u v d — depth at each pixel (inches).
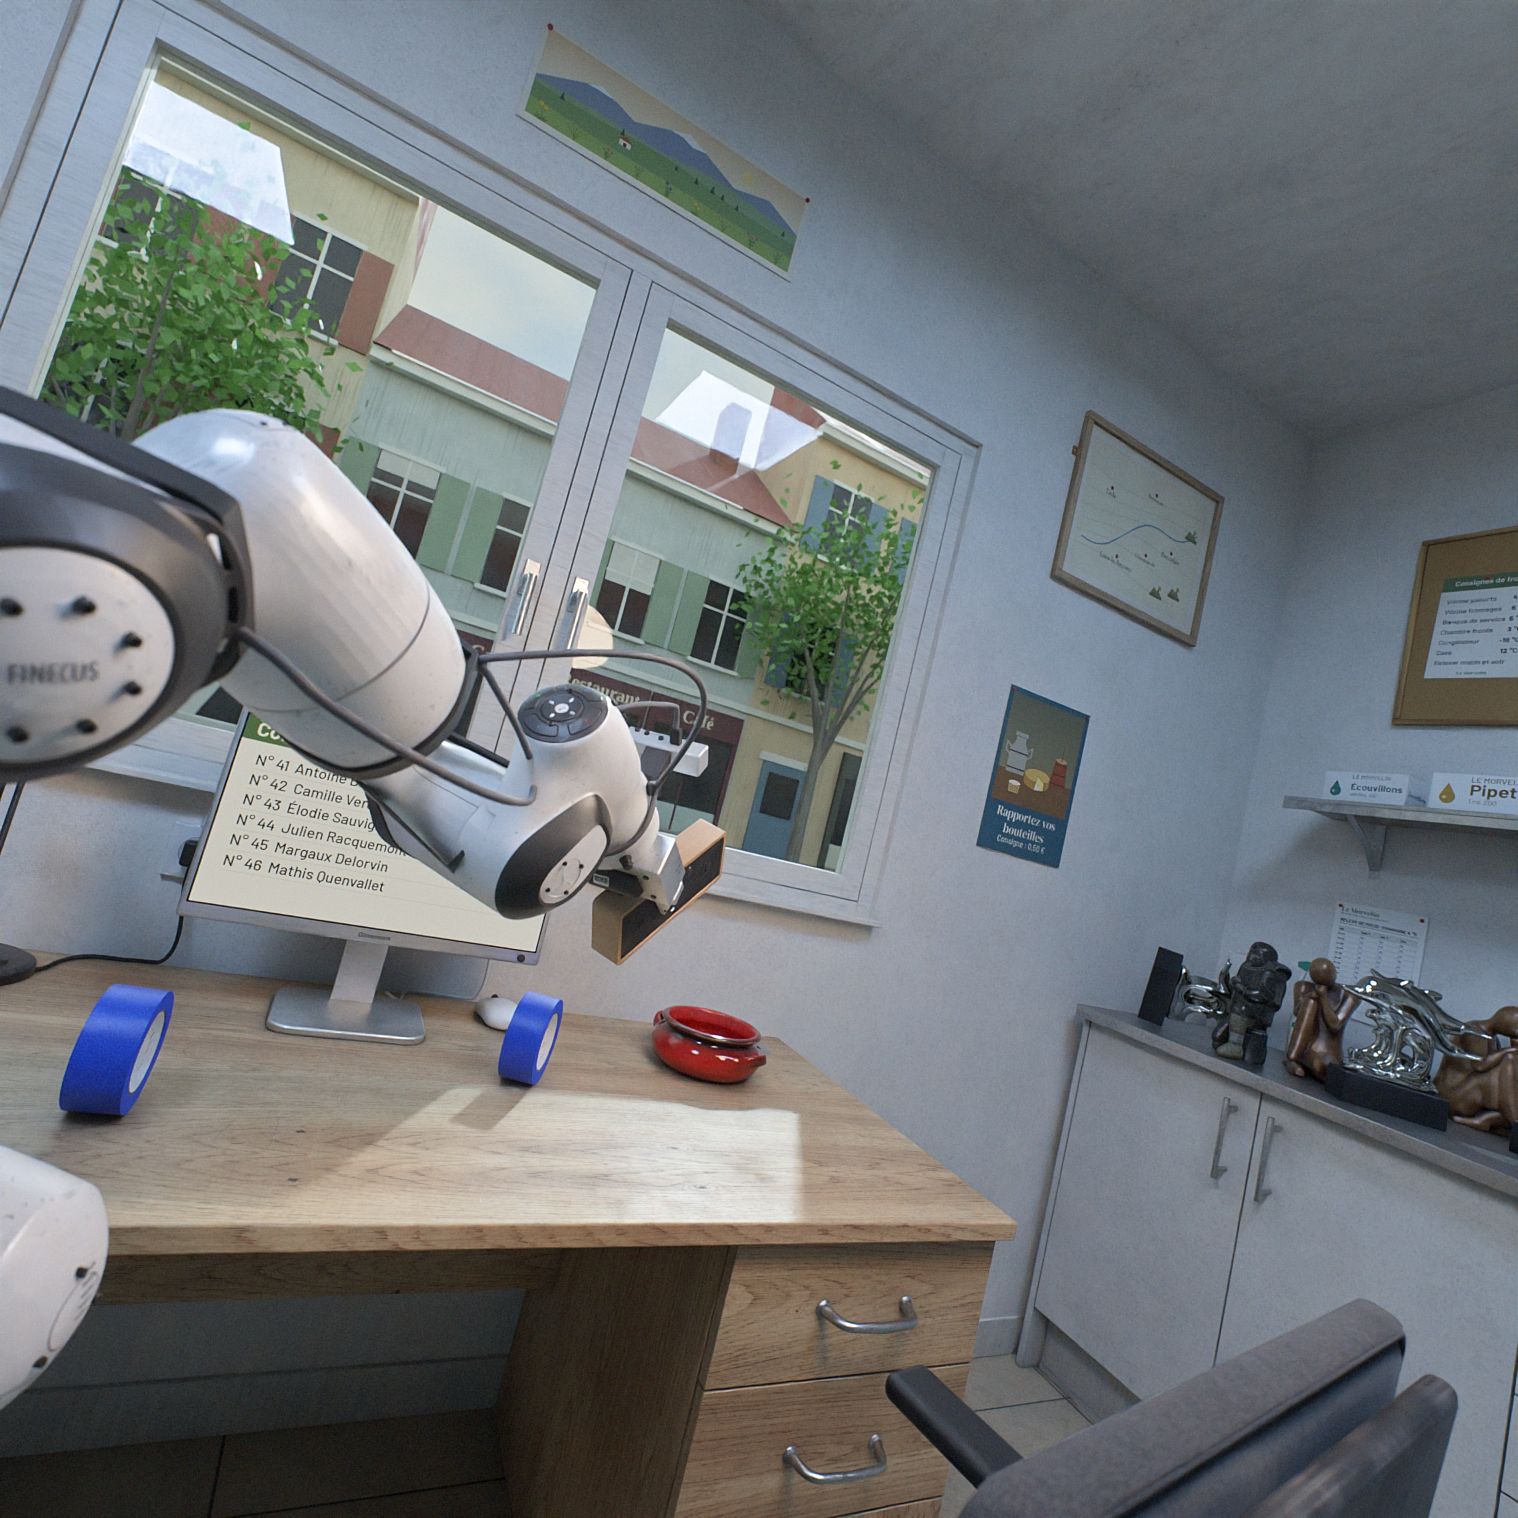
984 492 77.60
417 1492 49.96
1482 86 57.72
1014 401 79.11
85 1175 27.00
